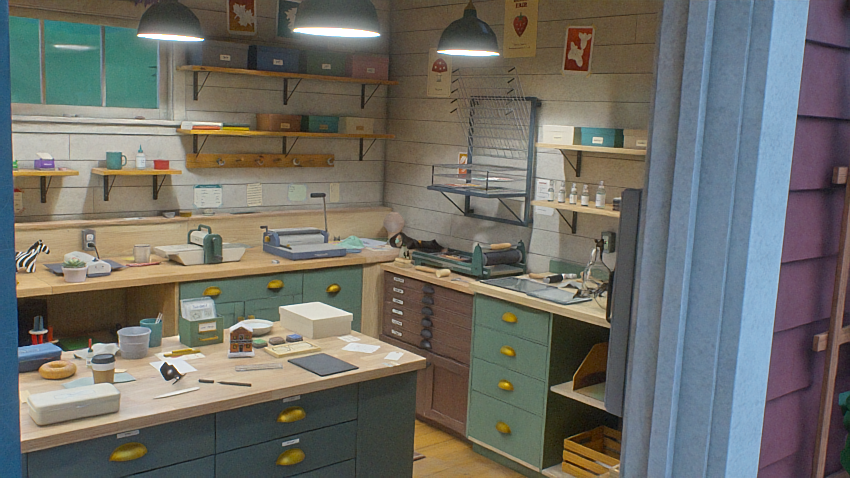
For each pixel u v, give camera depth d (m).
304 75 4.828
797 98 1.084
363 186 5.491
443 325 4.409
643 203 1.178
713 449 1.115
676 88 1.117
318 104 5.176
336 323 3.087
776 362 1.201
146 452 2.274
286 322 3.162
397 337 4.725
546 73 4.446
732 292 1.080
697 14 1.069
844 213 1.209
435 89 5.136
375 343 3.014
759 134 1.038
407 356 2.869
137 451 2.235
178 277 3.985
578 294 3.701
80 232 4.244
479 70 4.572
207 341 2.892
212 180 4.784
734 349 1.082
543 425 3.836
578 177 4.323
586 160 4.277
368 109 5.429
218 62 4.495
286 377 2.585
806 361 1.263
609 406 1.323
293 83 5.039
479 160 4.879
